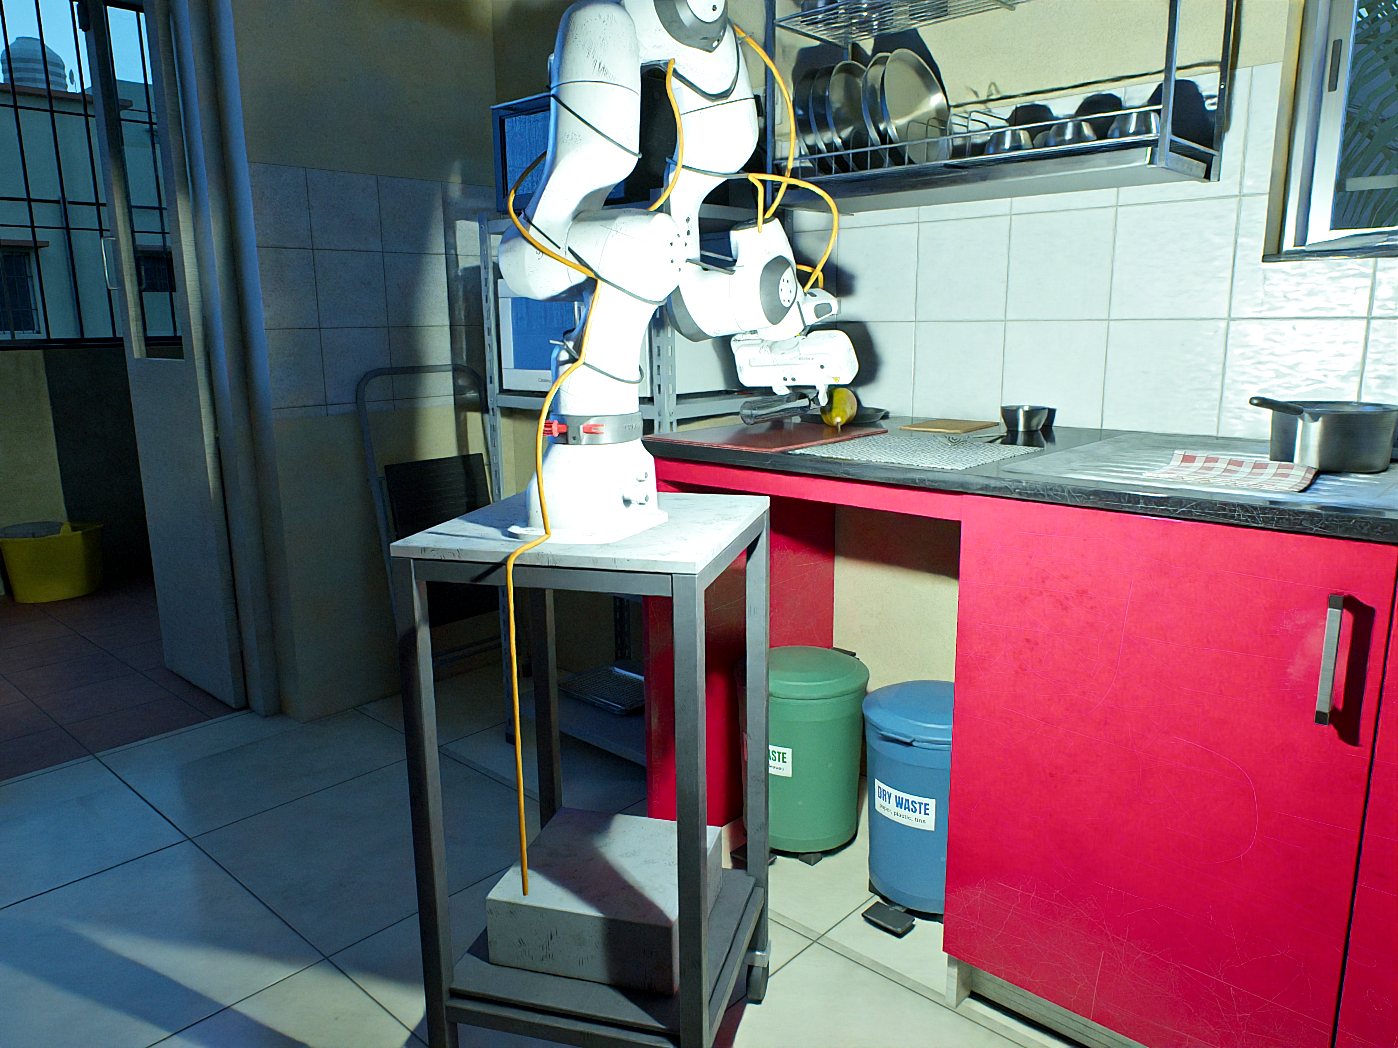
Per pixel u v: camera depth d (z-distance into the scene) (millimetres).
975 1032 1515
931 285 2043
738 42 1294
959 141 1953
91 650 3349
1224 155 1645
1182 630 1218
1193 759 1233
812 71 1971
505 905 1319
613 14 1174
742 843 2066
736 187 2345
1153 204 1731
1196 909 1260
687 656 1097
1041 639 1346
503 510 1368
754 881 1537
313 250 2555
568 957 1308
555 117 1193
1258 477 1278
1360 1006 1149
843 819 1986
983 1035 1508
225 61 2404
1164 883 1283
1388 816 1099
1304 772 1150
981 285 1969
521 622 3011
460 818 2186
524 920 1315
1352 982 1150
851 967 1669
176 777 2403
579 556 1109
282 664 2738
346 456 2700
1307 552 1112
